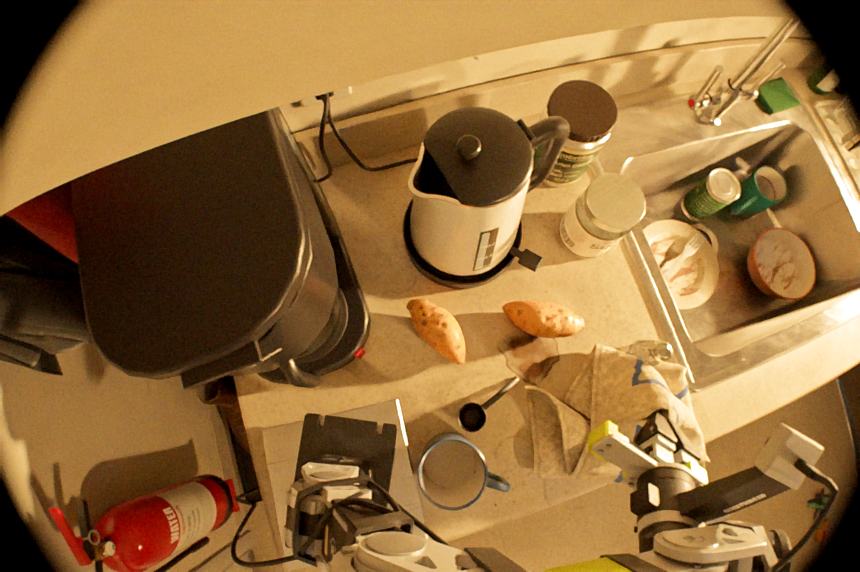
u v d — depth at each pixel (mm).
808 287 732
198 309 269
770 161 785
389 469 526
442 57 109
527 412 566
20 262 482
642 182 765
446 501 471
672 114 677
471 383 574
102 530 664
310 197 377
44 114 79
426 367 579
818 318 596
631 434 521
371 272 610
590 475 516
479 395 571
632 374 513
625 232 560
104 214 286
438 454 547
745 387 574
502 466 550
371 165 650
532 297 603
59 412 745
